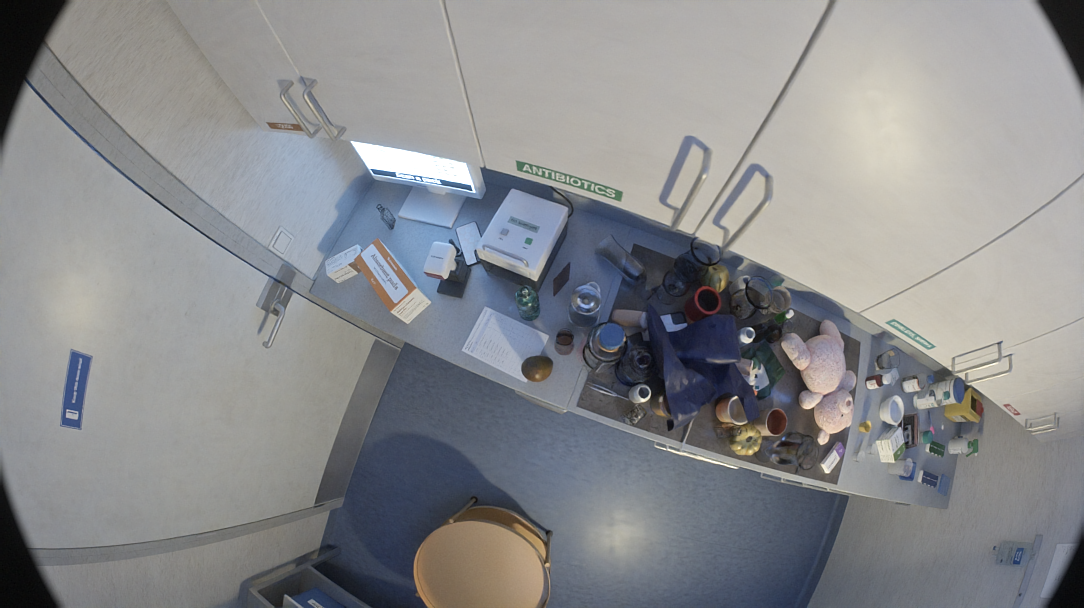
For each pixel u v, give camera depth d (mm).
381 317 1015
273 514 1019
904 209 247
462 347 985
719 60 235
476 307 1021
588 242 1081
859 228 315
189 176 473
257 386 890
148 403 454
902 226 267
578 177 484
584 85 326
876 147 215
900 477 773
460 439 1748
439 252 885
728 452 878
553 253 998
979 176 142
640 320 901
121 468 336
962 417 738
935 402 750
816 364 849
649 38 244
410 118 469
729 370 880
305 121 545
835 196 300
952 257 240
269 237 812
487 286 1041
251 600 740
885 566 890
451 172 913
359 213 1138
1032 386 227
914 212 240
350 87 422
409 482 1670
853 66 165
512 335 991
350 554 1512
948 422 826
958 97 109
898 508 1022
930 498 733
